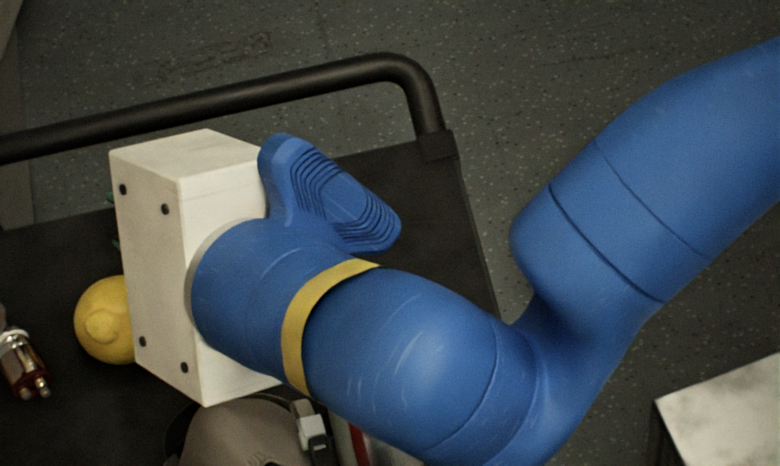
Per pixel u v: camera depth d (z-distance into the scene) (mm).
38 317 1257
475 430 683
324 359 715
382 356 673
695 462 1225
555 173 2248
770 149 633
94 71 2417
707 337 2099
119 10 2472
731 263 2150
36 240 1293
